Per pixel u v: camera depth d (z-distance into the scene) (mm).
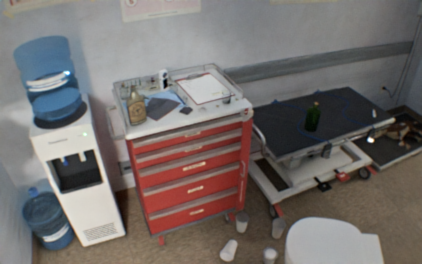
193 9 1664
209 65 1922
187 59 1836
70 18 1424
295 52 2135
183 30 1717
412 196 2234
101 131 1877
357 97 2289
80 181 1635
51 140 1392
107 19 1507
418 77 2950
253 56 2014
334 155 2324
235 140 1659
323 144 1853
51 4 1343
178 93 1640
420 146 2664
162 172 1580
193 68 1889
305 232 1521
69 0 1370
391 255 1823
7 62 1402
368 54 2438
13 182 1804
